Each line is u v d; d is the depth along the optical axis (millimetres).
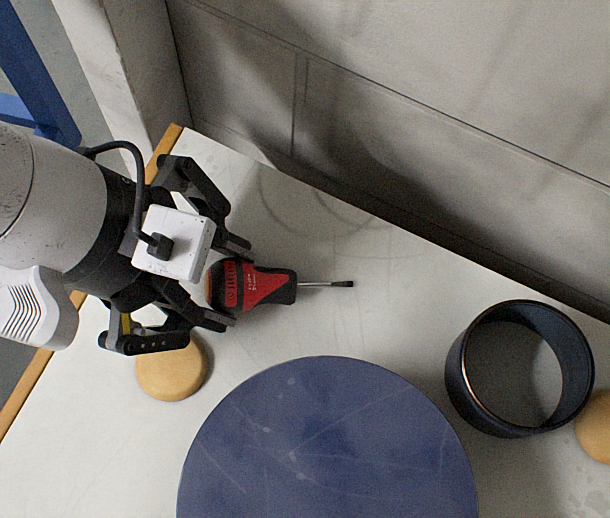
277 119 743
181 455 643
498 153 620
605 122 528
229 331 667
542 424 652
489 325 674
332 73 626
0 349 1560
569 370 648
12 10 1175
